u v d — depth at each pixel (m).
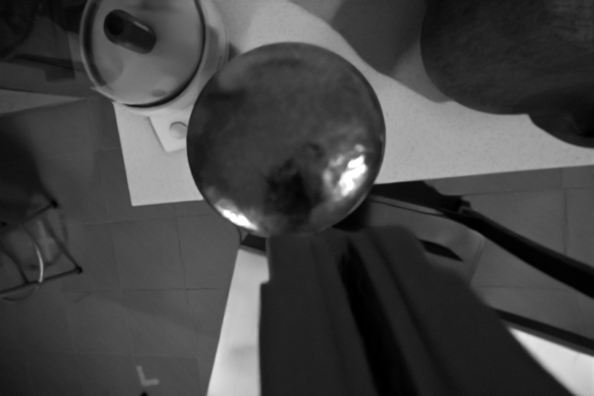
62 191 1.554
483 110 0.268
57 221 1.588
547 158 0.319
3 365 1.831
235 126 0.100
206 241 1.403
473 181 1.117
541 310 1.129
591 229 1.068
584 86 0.204
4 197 1.649
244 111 0.098
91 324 1.628
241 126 0.099
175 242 1.443
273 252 0.064
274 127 0.096
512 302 1.143
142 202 0.439
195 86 0.333
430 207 0.977
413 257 0.056
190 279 1.451
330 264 0.059
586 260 1.083
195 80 0.329
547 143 0.318
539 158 0.321
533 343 0.358
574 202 1.064
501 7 0.191
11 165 1.608
